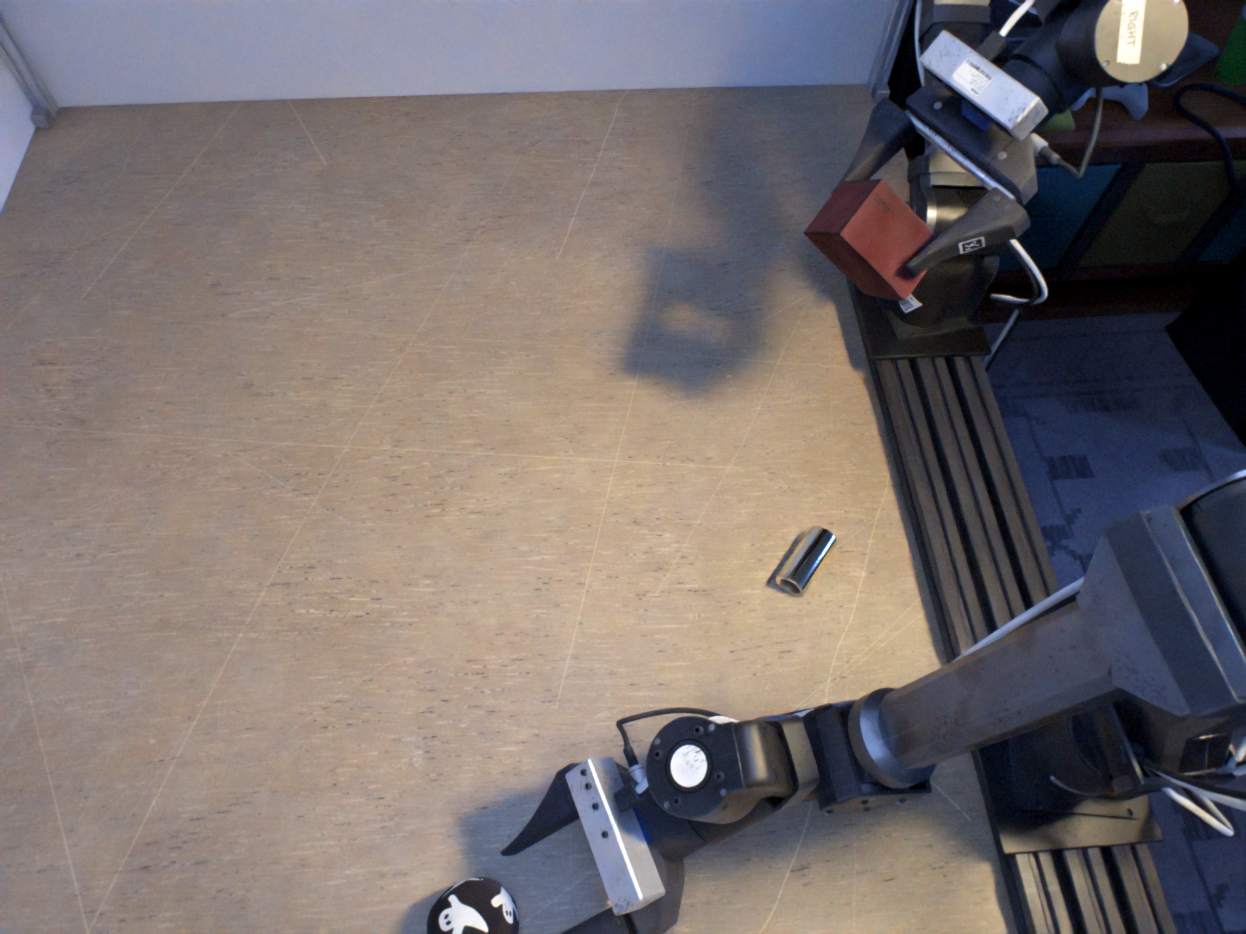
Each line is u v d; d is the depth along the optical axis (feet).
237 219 3.364
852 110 3.768
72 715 2.398
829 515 2.765
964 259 2.753
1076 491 5.827
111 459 2.813
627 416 2.939
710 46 3.652
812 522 2.751
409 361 3.036
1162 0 1.743
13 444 2.834
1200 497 1.179
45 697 2.422
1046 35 1.969
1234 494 1.143
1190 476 5.906
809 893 2.214
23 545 2.653
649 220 3.405
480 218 3.392
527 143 3.616
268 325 3.104
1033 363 6.367
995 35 1.910
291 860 2.227
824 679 2.496
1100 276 6.319
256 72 3.607
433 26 3.490
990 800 2.224
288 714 2.414
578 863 2.238
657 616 2.582
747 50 3.680
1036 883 2.160
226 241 3.305
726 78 3.790
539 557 2.671
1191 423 6.128
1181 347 6.415
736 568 2.666
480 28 3.512
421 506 2.751
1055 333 6.515
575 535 2.711
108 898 2.172
